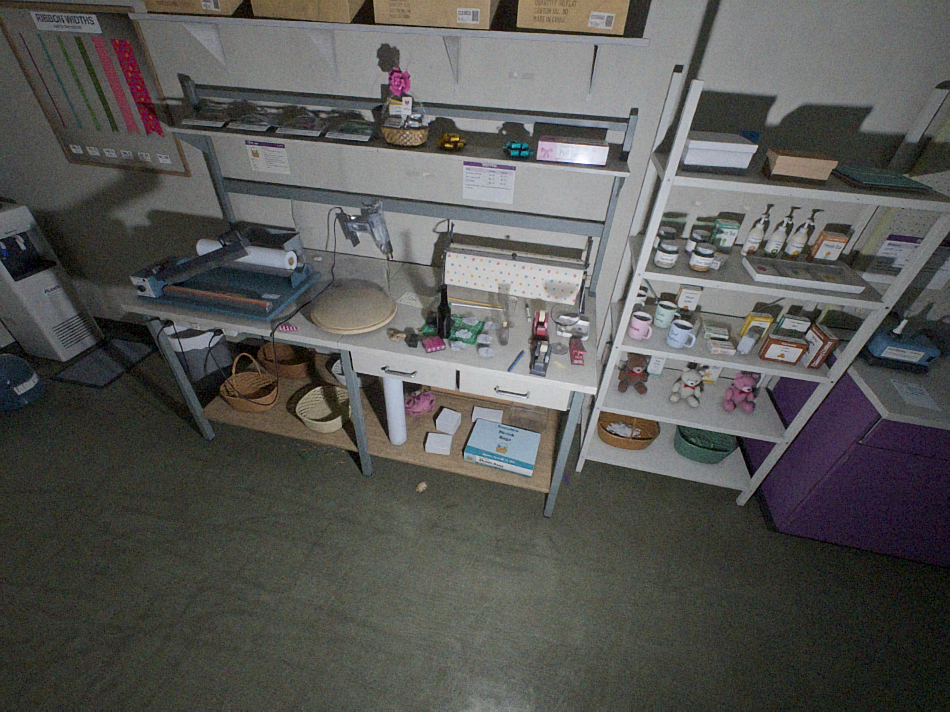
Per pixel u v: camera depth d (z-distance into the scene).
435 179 1.966
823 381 1.666
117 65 1.976
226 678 1.507
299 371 2.466
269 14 1.493
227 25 1.782
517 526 2.024
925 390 1.552
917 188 1.311
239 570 1.807
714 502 2.178
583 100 1.656
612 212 1.815
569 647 1.629
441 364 1.581
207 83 1.942
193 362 2.484
